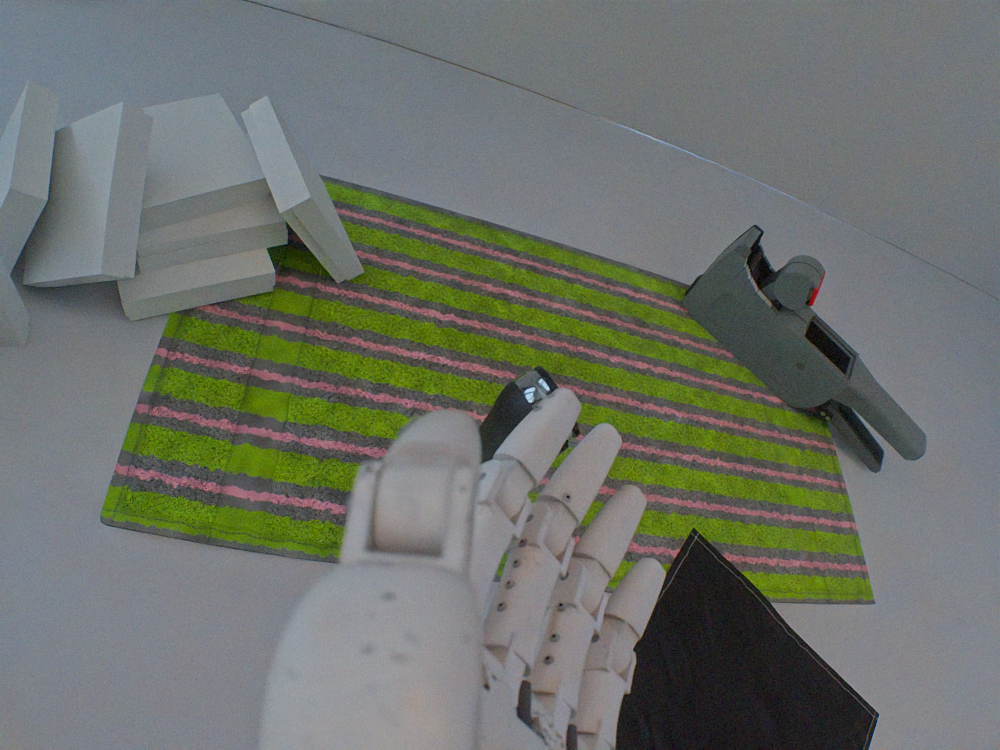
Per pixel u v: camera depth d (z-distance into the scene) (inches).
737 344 19.85
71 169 11.21
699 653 13.96
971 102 23.77
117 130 10.53
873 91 23.87
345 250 14.34
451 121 21.35
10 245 10.80
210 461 11.91
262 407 12.96
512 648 4.98
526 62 23.53
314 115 18.79
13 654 8.82
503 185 20.49
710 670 13.83
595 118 25.48
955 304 31.64
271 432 12.75
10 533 9.77
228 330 13.58
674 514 15.74
